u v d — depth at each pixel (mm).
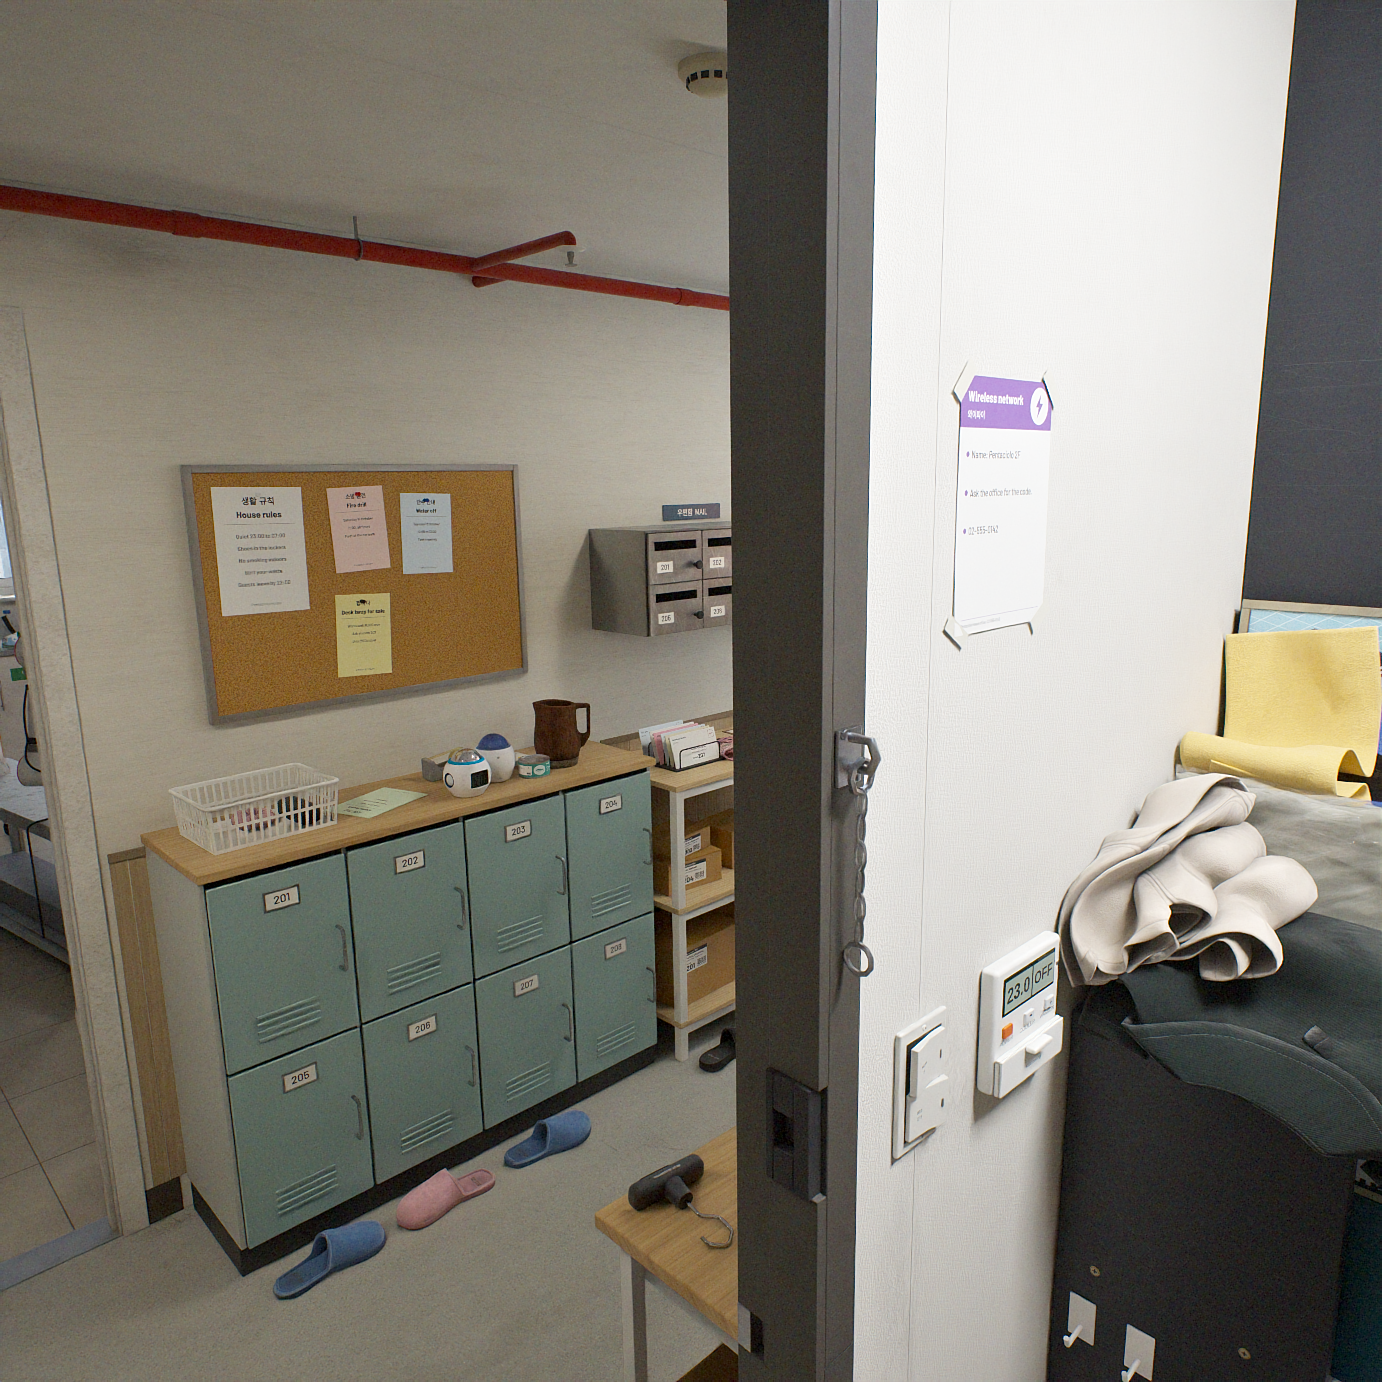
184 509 2346
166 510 2321
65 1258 2397
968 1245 1034
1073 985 1053
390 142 1856
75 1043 3335
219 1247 2428
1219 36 1053
